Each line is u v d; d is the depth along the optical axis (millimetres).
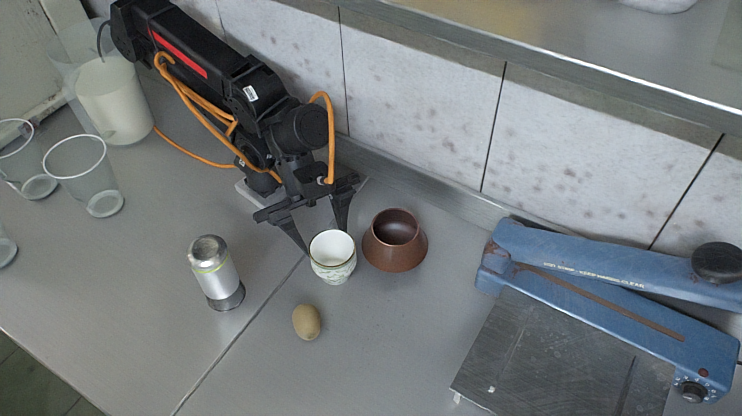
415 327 792
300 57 878
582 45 381
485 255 761
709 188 639
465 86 734
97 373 761
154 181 986
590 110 654
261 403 729
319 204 942
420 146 868
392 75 794
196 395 738
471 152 814
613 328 721
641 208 713
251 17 876
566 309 741
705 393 684
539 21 400
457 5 416
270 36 883
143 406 731
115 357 776
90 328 805
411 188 932
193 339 790
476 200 860
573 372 683
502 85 703
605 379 677
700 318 770
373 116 880
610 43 381
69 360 775
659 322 725
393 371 752
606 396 664
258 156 835
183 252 886
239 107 753
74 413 1584
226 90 762
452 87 747
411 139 868
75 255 888
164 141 1050
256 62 769
